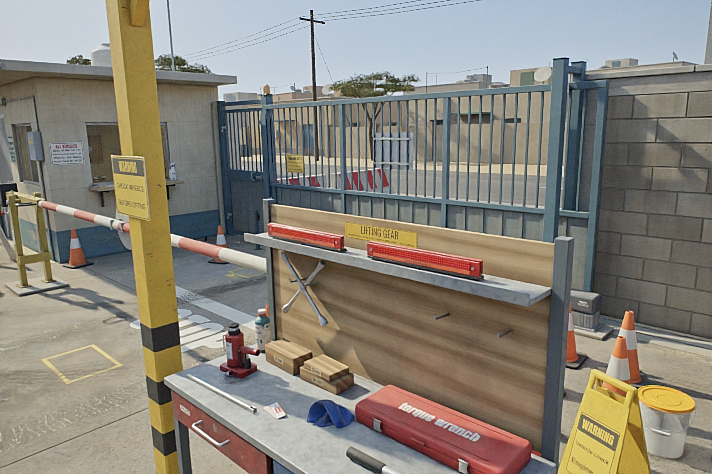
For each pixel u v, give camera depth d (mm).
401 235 1772
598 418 2412
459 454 1446
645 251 4502
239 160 8347
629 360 3521
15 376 3833
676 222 4302
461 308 1648
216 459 2820
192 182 8448
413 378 1840
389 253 1699
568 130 4546
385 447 1580
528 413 1541
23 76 6665
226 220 8829
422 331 1776
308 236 1971
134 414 3280
